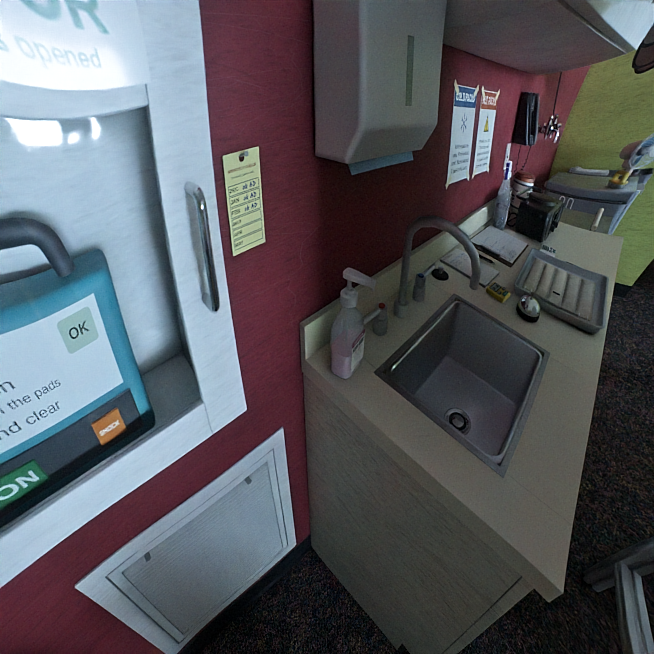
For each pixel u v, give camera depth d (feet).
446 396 2.911
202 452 2.125
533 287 3.057
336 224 2.310
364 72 1.445
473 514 1.519
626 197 5.894
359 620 3.344
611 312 7.816
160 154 0.826
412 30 1.555
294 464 3.028
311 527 3.802
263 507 2.928
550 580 1.231
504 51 2.576
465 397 2.881
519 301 2.822
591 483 4.312
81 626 1.814
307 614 3.429
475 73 3.061
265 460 2.654
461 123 3.164
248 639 3.193
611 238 4.306
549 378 2.171
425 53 1.704
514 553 1.346
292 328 2.357
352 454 2.397
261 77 1.504
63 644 1.770
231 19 1.272
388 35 1.447
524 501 1.504
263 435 2.540
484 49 2.528
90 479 0.971
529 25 1.764
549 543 1.336
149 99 0.743
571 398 2.003
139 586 2.065
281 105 1.654
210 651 3.082
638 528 3.903
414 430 1.965
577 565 3.558
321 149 1.858
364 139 1.658
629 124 7.446
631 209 7.790
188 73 0.789
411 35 1.564
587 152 8.066
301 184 1.961
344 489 2.701
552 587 1.232
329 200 2.178
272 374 2.372
